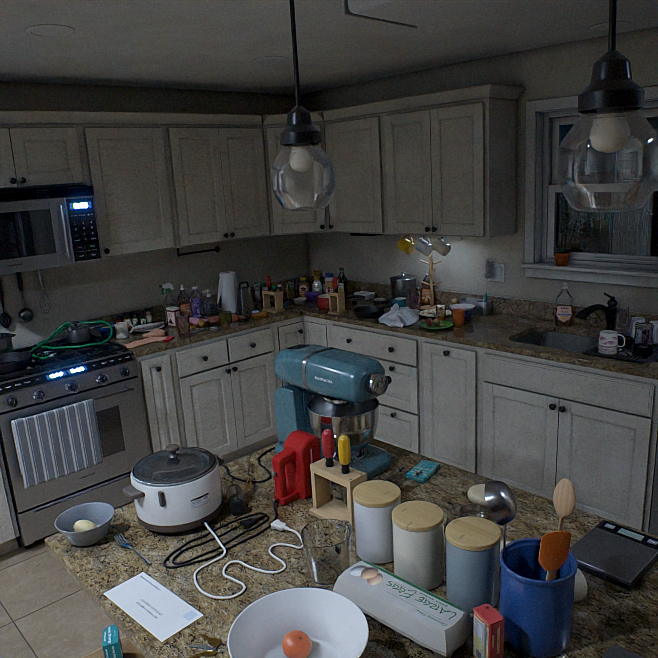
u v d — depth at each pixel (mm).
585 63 3193
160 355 3576
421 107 3630
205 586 1400
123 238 3651
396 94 4121
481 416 3369
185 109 4164
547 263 3636
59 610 2714
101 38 2582
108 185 3542
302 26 2615
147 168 3690
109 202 3562
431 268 4033
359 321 3899
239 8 2279
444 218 3659
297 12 2386
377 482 1501
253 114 4126
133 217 3673
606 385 2798
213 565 1478
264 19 2461
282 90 4483
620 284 3291
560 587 1093
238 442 4031
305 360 1876
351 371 1753
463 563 1239
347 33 2793
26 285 3611
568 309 3460
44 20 2240
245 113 4499
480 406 3360
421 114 3617
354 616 1158
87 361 3313
